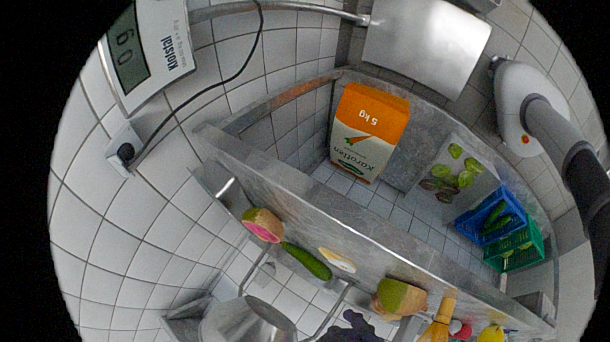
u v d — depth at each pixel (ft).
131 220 0.621
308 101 2.189
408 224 3.112
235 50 0.775
